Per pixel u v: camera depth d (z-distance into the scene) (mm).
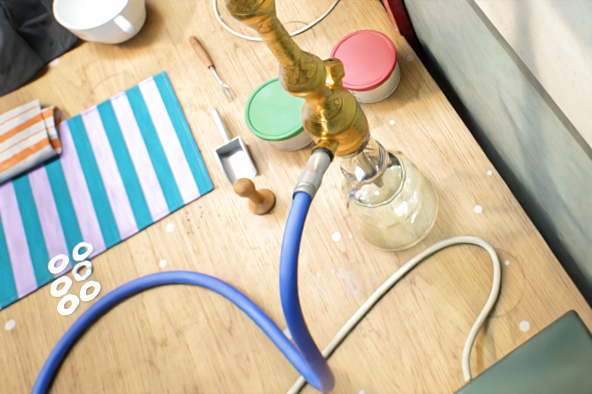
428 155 1026
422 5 928
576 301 902
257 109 1033
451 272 940
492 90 808
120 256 1017
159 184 1059
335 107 689
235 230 1011
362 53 1056
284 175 1042
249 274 978
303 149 1059
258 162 1059
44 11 1253
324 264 969
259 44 1164
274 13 546
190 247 1009
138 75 1165
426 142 1037
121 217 1041
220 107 1115
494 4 588
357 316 922
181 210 1038
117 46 1199
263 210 1010
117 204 1052
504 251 944
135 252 1017
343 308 938
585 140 564
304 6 1190
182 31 1197
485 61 753
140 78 1162
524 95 673
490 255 938
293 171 1043
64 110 1150
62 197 1070
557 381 675
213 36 1184
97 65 1185
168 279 976
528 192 984
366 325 923
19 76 1175
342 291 948
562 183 739
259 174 1049
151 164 1077
